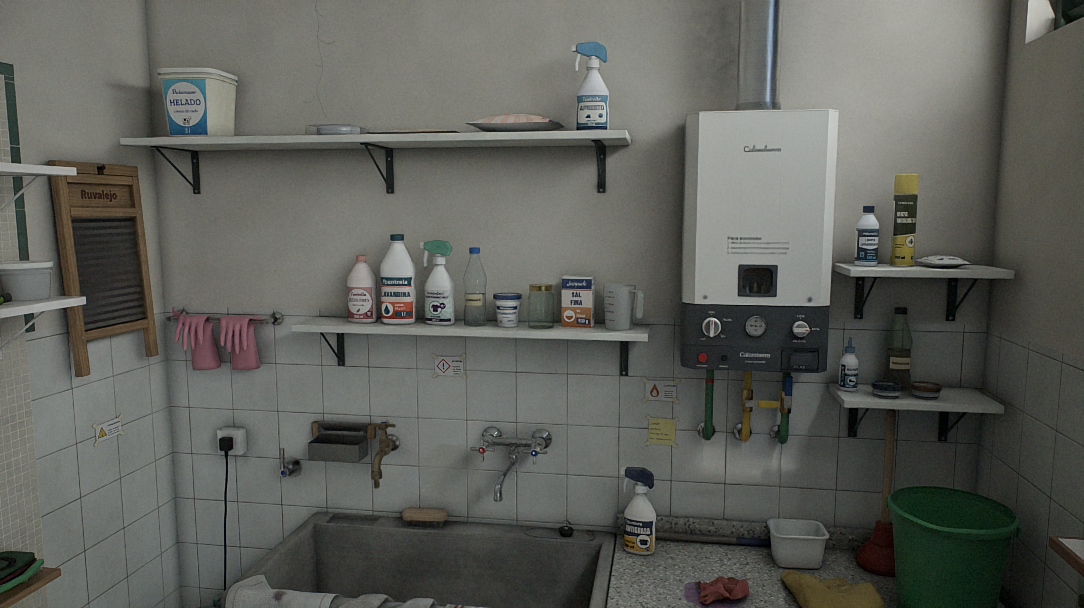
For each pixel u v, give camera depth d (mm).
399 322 2116
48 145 1913
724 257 1847
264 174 2258
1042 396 1689
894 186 1908
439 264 2103
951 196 1963
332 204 2235
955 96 1933
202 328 2260
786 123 1787
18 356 1836
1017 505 1797
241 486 2397
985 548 1622
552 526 2247
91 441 2077
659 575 1949
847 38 1957
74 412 2014
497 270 2180
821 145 1781
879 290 2019
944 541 1639
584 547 2150
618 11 2040
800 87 1989
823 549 1972
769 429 2110
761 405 1977
